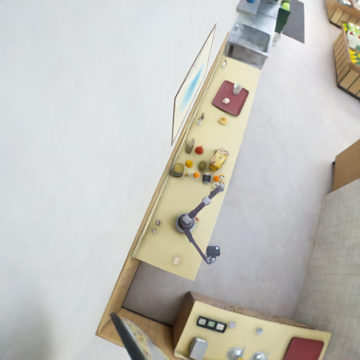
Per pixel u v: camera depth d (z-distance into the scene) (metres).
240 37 3.306
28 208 0.368
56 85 0.330
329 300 2.028
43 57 0.272
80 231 0.650
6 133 0.262
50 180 0.416
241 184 3.115
